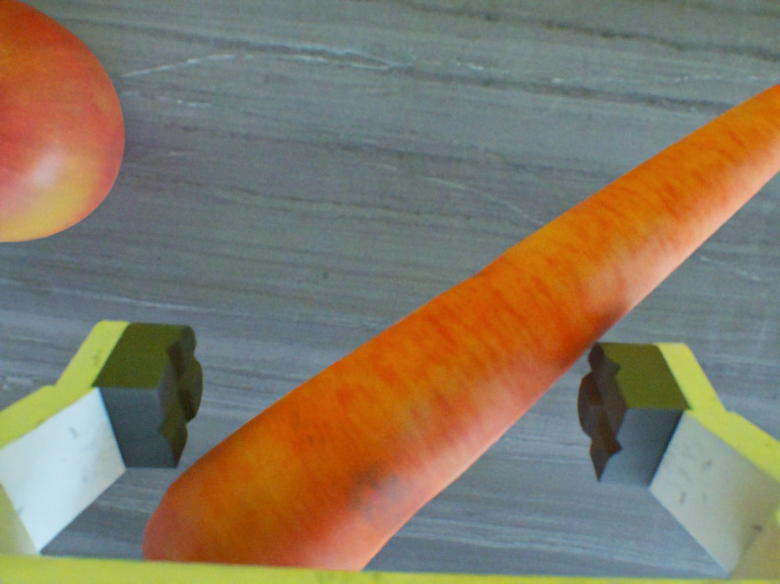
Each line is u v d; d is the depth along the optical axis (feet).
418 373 0.301
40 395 0.269
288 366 0.727
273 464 0.288
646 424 0.286
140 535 0.791
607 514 0.776
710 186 0.333
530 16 0.625
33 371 0.732
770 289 0.698
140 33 0.632
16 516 0.233
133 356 0.295
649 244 0.323
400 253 0.691
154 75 0.643
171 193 0.675
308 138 0.659
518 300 0.312
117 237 0.688
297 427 0.299
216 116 0.653
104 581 0.174
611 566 0.797
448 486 0.767
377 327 0.713
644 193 0.331
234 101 0.649
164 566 0.181
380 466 0.289
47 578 0.173
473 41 0.632
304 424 0.299
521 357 0.307
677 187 0.331
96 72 0.532
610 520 0.779
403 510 0.303
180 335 0.310
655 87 0.642
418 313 0.331
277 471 0.286
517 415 0.325
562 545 0.789
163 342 0.304
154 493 0.774
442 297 0.333
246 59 0.638
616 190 0.340
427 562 0.797
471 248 0.688
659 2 0.620
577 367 0.724
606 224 0.325
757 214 0.676
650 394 0.287
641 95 0.644
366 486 0.287
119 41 0.634
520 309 0.310
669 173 0.336
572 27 0.627
